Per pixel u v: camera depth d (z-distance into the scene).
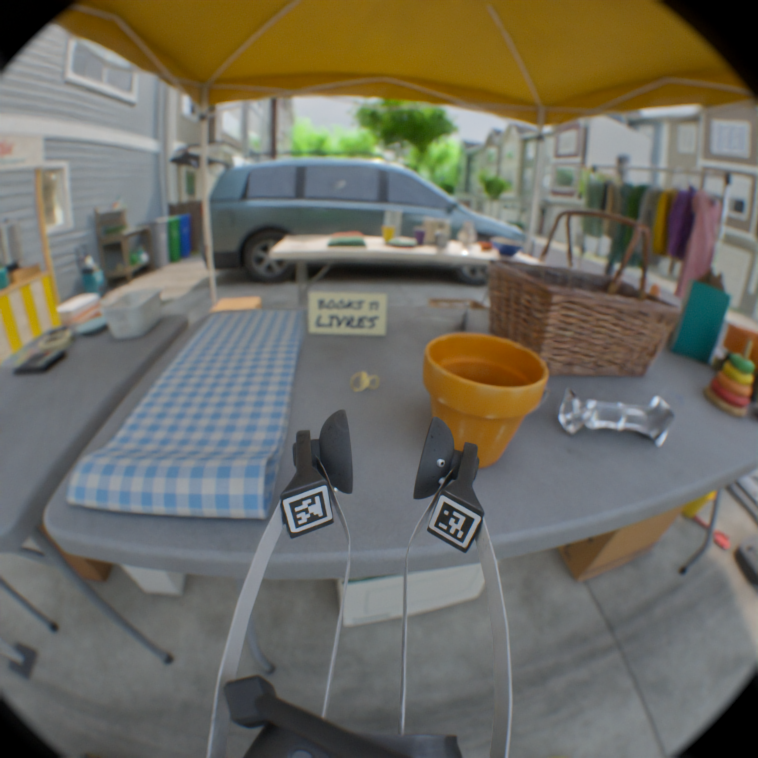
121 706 0.498
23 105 1.786
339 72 1.967
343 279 4.461
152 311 0.826
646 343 0.590
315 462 0.151
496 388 0.309
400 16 1.285
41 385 0.551
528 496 0.356
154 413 0.456
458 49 1.582
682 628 0.663
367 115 6.386
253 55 1.636
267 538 0.111
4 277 1.421
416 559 0.300
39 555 0.387
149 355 0.701
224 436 0.420
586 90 1.574
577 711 0.545
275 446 0.405
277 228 3.925
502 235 4.110
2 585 0.472
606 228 1.587
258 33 1.377
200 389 0.520
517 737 0.519
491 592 0.099
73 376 0.591
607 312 0.534
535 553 1.046
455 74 1.911
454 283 4.568
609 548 0.833
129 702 0.517
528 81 1.805
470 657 0.745
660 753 0.333
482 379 0.441
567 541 0.331
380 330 0.754
